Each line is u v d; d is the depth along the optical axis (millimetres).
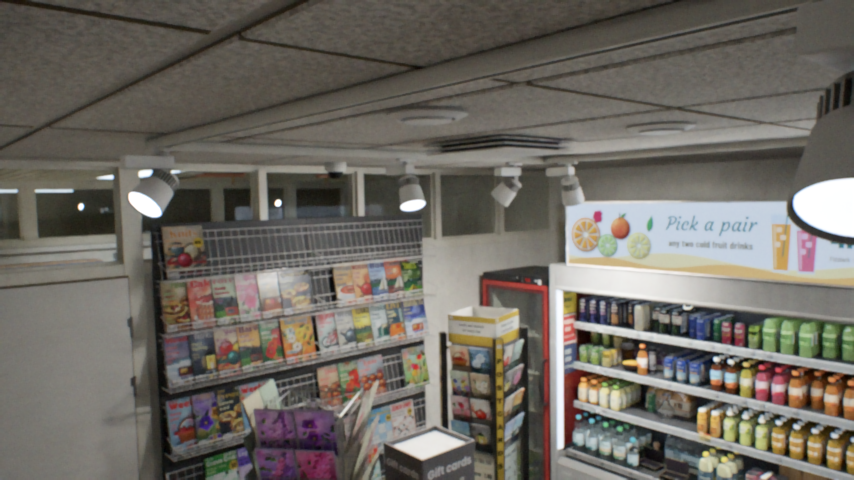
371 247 4234
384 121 1779
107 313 3186
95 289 3145
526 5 727
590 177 5278
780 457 3450
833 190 551
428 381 4390
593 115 1740
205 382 3518
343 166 3571
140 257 3295
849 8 501
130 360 3268
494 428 3074
